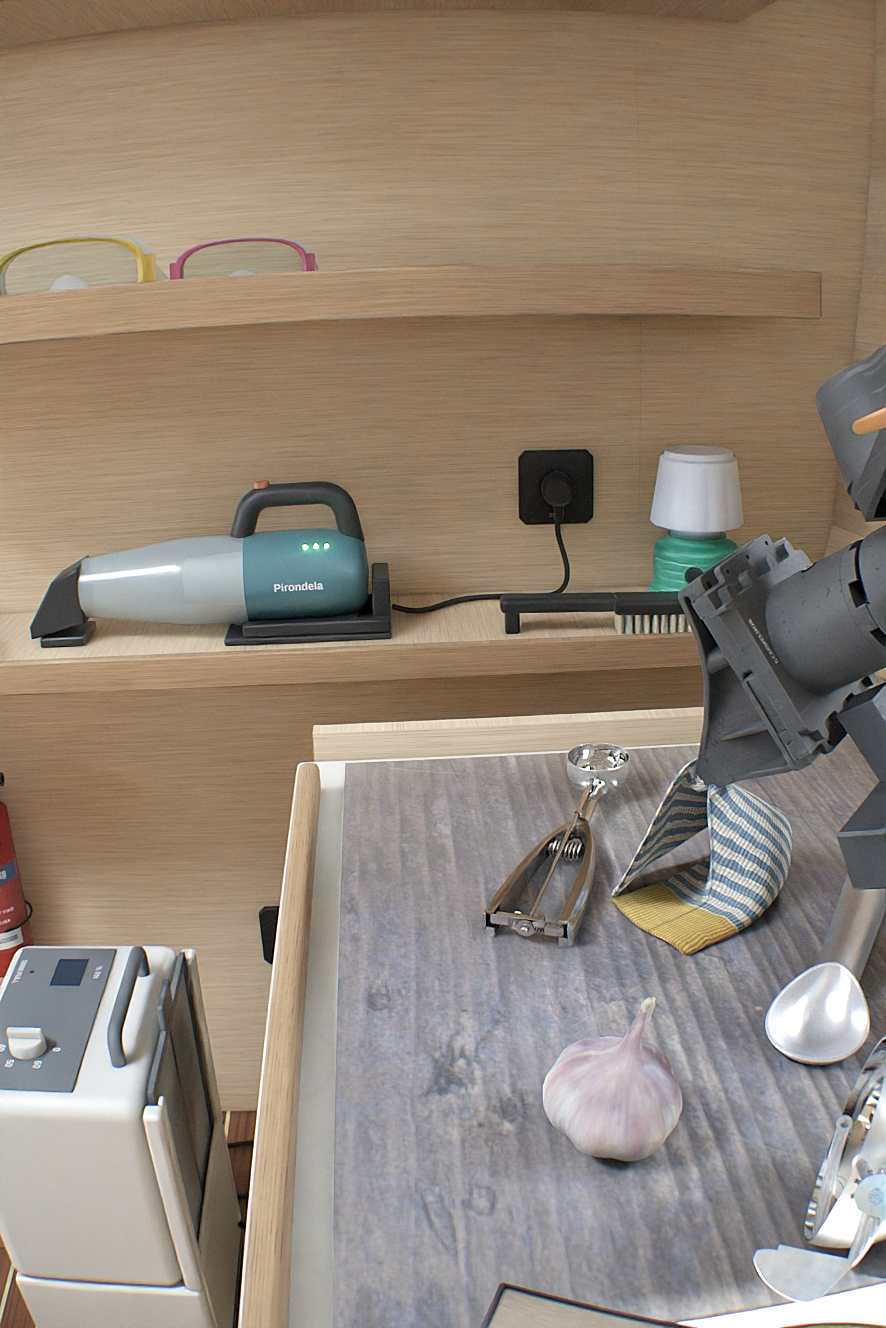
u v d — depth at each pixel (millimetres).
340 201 1226
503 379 1301
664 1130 429
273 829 1448
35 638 1242
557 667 1151
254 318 1028
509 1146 451
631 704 1431
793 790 759
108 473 1299
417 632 1234
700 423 1332
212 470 1307
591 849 664
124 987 1052
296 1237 404
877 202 1242
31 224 1203
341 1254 393
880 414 319
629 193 1245
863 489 482
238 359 1272
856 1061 489
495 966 579
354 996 555
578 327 1288
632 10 1158
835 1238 355
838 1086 474
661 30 1187
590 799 719
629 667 1157
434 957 588
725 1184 422
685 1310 360
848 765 792
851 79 1214
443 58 1184
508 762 815
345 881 663
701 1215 406
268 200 1220
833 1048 492
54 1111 941
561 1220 409
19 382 1258
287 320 1031
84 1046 1017
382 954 591
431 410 1306
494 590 1375
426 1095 484
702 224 1261
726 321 1297
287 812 1442
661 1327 344
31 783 1407
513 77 1195
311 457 1312
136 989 1115
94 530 1317
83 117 1171
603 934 604
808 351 1313
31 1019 1052
